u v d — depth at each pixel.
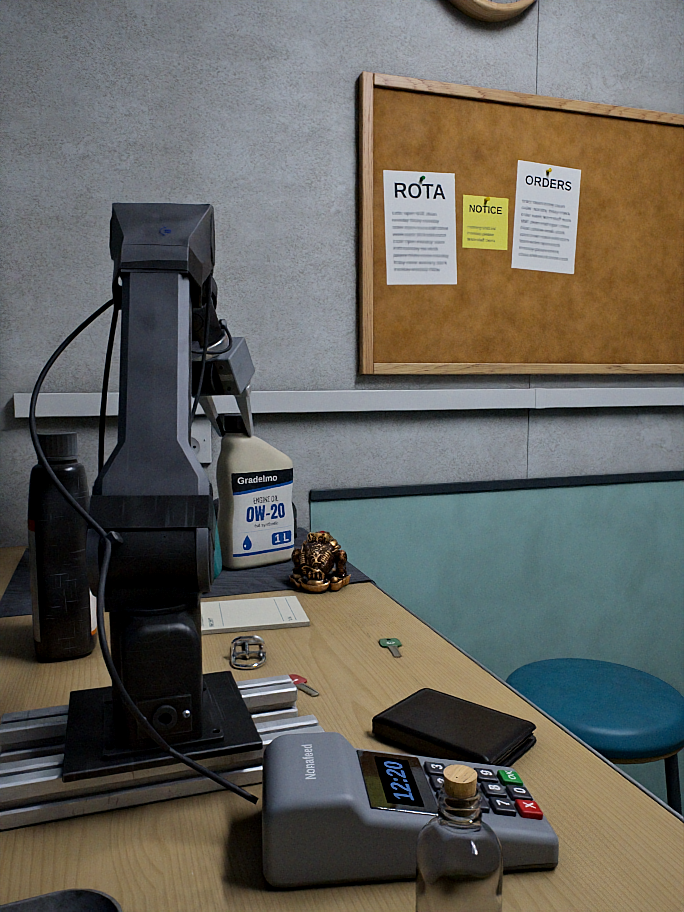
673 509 1.644
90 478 1.246
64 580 0.709
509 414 1.490
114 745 0.471
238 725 0.506
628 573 1.623
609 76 1.481
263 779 0.428
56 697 0.635
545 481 1.524
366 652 0.737
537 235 1.449
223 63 1.244
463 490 1.465
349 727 0.578
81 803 0.459
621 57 1.486
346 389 1.374
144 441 0.509
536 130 1.426
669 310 1.569
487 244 1.417
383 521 1.423
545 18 1.424
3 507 1.208
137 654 0.461
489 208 1.410
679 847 0.428
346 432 1.383
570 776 0.505
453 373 1.415
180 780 0.480
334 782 0.405
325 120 1.309
